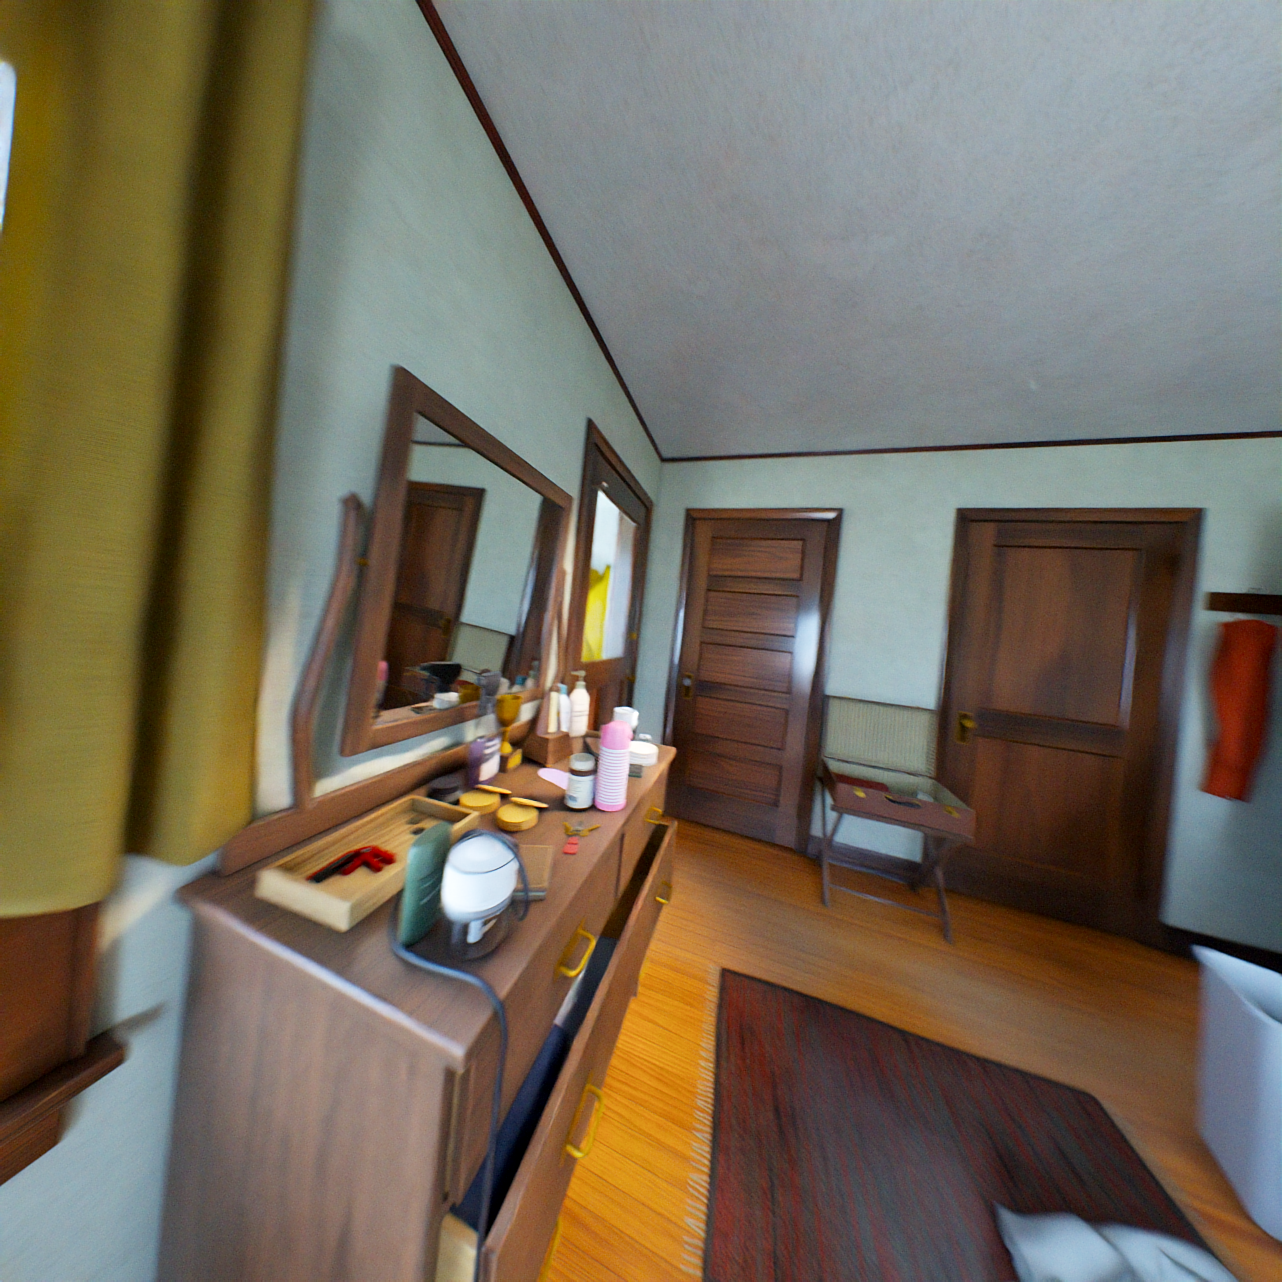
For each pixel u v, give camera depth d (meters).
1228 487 1.688
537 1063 0.597
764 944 1.506
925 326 1.294
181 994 0.521
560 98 0.817
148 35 0.341
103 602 0.362
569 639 1.476
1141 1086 1.127
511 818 0.700
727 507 2.384
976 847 1.943
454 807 0.689
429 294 0.776
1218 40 0.658
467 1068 0.381
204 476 0.430
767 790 2.270
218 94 0.419
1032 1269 0.740
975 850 1.936
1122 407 1.589
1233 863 1.646
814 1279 0.723
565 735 1.063
